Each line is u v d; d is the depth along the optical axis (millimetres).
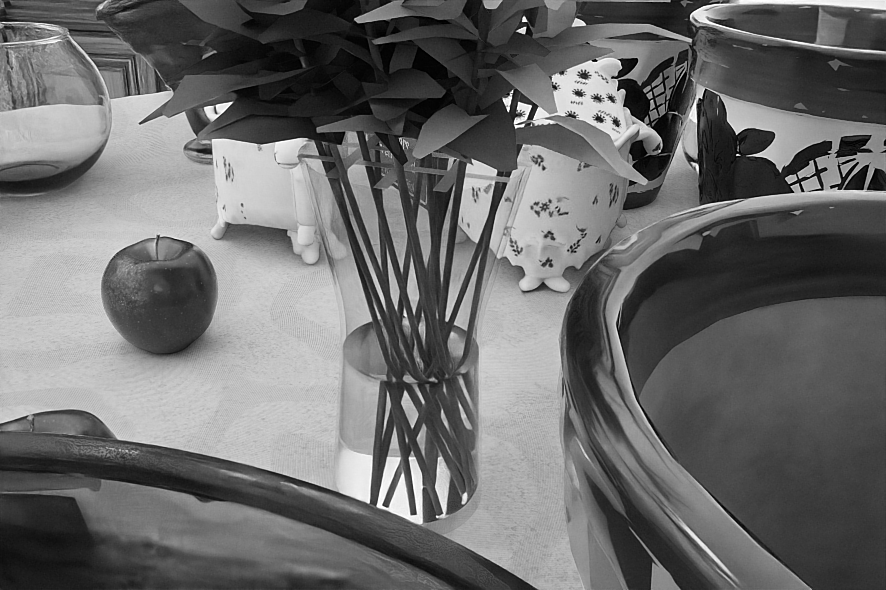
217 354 610
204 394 563
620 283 209
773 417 283
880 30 704
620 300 202
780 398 282
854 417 291
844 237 271
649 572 136
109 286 571
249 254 769
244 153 709
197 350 614
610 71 733
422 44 309
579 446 159
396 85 304
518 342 642
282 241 799
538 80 285
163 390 566
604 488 147
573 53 321
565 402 175
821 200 269
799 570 305
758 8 706
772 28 715
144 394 561
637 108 830
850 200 271
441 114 307
